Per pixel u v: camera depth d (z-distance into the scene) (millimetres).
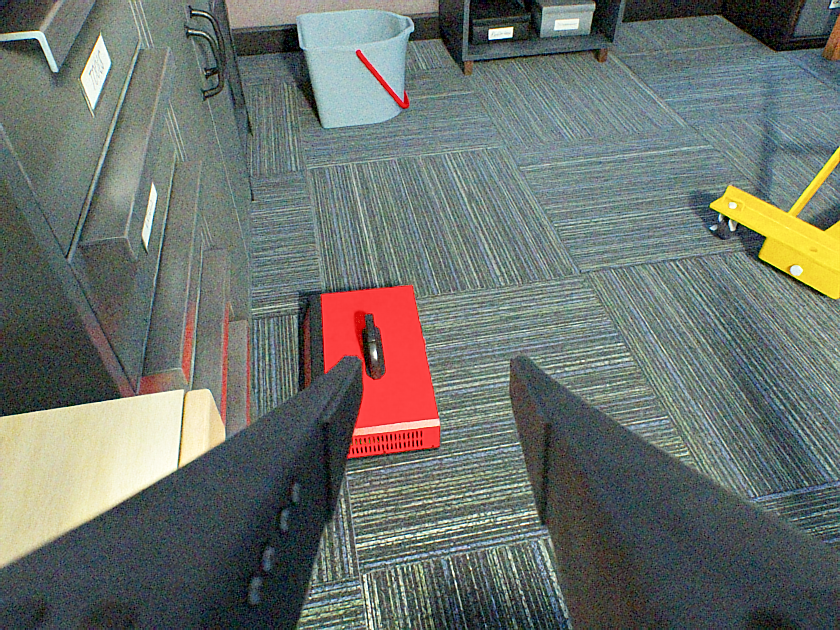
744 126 1991
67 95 471
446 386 1249
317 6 2387
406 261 1530
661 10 2643
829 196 1706
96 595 56
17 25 361
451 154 1890
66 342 449
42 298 420
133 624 52
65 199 440
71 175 457
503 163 1849
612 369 1274
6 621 51
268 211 1690
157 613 53
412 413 1086
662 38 2519
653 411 1198
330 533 1030
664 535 66
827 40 2415
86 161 491
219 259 895
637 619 60
